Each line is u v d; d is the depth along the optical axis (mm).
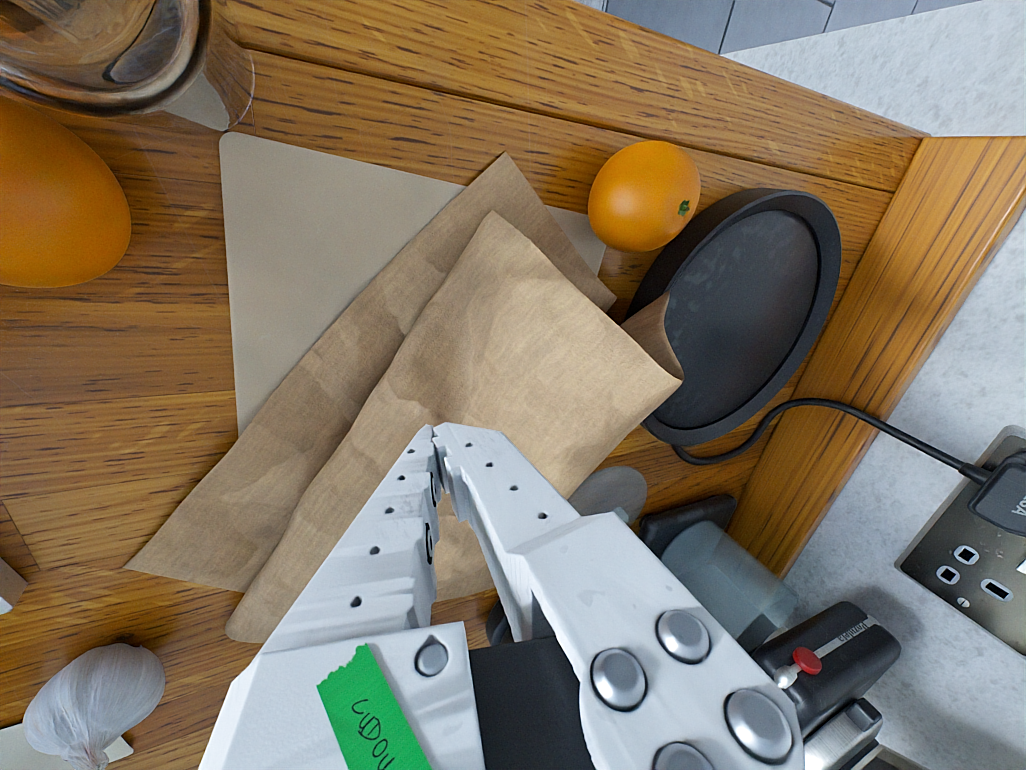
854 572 381
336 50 147
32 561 184
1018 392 283
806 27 1251
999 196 272
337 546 77
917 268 311
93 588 202
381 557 74
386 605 65
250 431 189
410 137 169
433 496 94
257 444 193
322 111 153
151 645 231
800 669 275
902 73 323
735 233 248
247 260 164
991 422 296
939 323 303
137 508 193
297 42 142
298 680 51
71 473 174
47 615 198
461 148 179
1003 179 270
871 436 349
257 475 201
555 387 161
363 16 146
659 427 304
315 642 61
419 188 177
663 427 308
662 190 174
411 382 193
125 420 174
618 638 50
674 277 235
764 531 436
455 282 186
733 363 310
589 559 59
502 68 171
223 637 249
